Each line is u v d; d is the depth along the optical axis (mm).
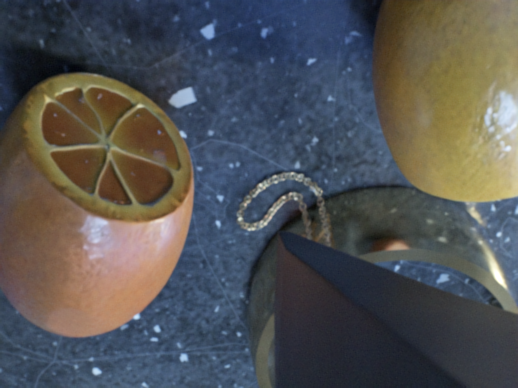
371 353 55
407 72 104
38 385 174
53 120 111
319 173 145
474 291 173
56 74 125
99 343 167
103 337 166
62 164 107
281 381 90
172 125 124
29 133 107
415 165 110
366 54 130
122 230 106
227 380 181
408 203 146
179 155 120
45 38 120
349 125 139
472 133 101
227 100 132
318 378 71
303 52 128
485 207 156
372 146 143
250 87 131
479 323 54
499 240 163
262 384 160
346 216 144
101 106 118
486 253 150
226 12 122
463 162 104
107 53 124
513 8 97
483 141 102
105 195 107
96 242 105
